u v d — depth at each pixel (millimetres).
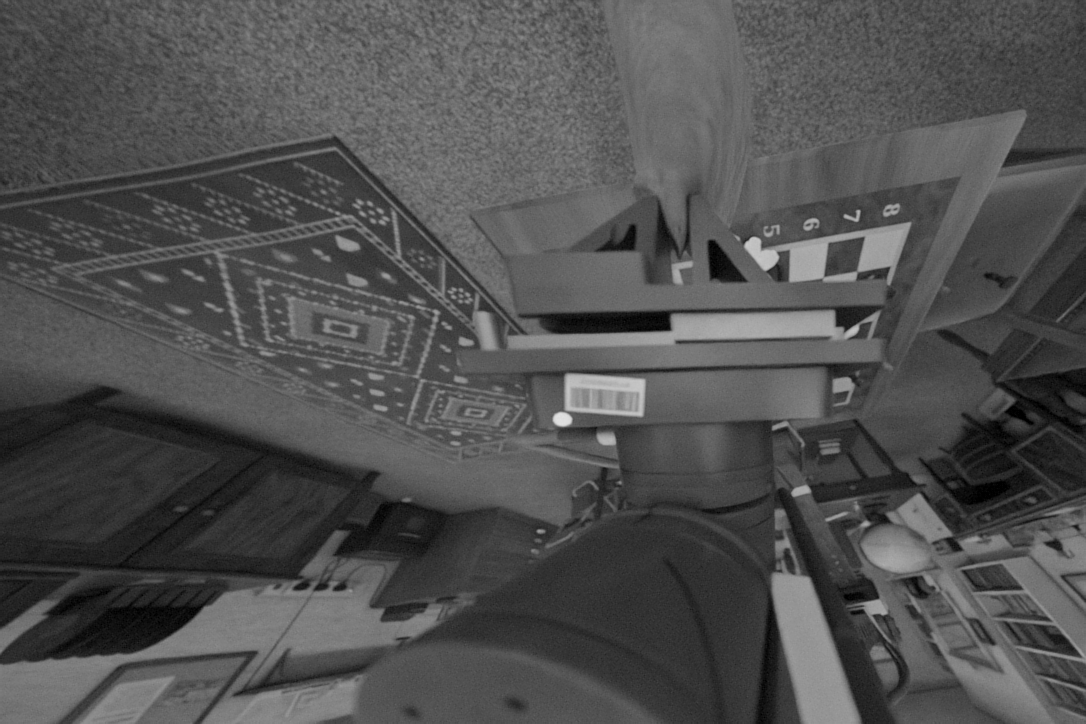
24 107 524
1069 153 544
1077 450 1413
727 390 74
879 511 1687
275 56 515
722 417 76
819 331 71
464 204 721
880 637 375
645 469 84
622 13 71
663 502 85
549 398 73
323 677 1589
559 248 335
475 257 822
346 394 1165
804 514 528
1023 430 2172
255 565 1170
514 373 70
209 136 580
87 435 933
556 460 1840
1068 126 753
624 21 71
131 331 864
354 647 1771
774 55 589
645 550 55
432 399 1251
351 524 1831
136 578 981
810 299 67
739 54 92
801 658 63
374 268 808
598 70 576
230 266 760
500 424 1455
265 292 821
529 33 530
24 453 843
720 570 57
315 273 798
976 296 736
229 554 1119
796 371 74
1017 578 2336
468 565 1999
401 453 1556
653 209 81
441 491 1983
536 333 1054
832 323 70
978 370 1629
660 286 65
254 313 864
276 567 1218
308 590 1641
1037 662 2438
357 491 1541
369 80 549
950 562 3166
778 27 561
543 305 65
